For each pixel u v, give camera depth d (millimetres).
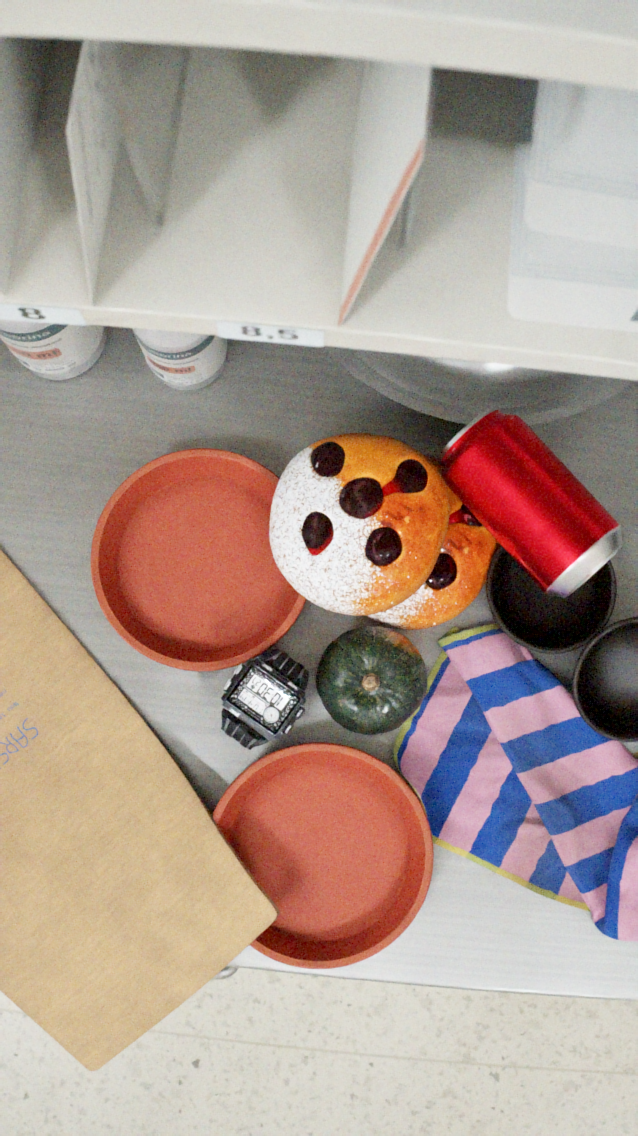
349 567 802
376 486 804
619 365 395
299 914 851
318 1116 1701
